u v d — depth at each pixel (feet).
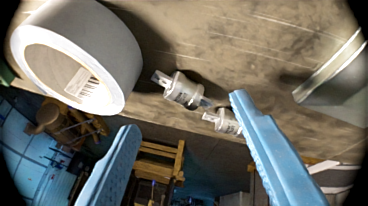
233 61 0.453
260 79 0.483
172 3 0.358
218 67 0.482
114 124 9.178
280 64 0.424
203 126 0.807
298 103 0.464
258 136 0.230
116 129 9.795
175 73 0.516
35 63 0.450
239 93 0.341
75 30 0.326
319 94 0.408
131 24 0.425
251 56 0.426
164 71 0.546
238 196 18.848
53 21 0.308
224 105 0.628
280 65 0.427
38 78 0.471
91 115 7.811
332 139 0.658
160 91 0.644
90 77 0.609
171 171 8.687
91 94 0.574
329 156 0.797
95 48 0.345
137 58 0.478
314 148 0.756
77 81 0.580
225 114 0.586
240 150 8.310
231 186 16.870
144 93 0.680
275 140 0.211
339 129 0.589
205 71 0.506
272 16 0.332
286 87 0.484
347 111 0.410
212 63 0.475
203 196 31.227
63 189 20.830
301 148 0.783
